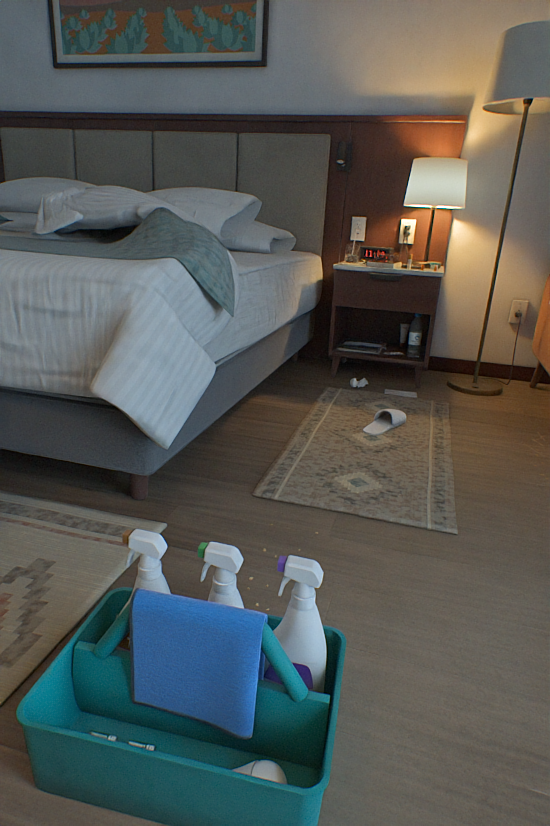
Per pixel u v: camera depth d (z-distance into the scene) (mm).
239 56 2807
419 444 1962
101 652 797
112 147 3082
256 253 2493
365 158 2769
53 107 3180
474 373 2704
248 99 2868
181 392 1252
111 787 703
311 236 2922
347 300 2594
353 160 2787
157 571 827
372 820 729
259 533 1366
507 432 2151
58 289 1223
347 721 868
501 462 1869
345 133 2760
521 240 2712
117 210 1753
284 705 757
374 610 1118
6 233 2292
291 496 1536
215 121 2920
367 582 1203
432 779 786
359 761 805
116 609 942
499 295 2816
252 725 757
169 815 698
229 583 800
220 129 2925
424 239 2806
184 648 752
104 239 2041
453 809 749
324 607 1118
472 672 978
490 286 2565
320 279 2823
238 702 745
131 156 3067
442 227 2766
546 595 1197
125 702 814
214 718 768
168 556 1254
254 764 754
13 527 1323
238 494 1552
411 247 2836
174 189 2613
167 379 1211
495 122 2593
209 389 1648
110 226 1820
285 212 2924
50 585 1124
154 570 822
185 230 1588
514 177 2401
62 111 3172
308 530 1391
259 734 777
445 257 2832
